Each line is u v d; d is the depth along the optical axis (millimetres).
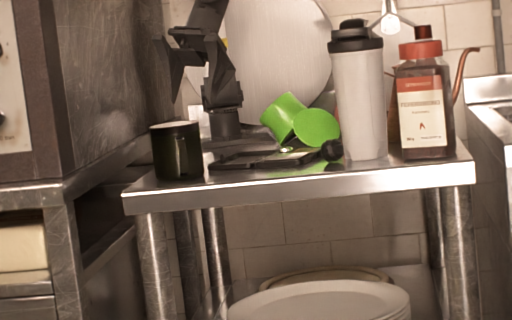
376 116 1679
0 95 1592
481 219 2093
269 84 2213
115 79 1973
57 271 1576
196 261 2544
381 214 2308
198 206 1629
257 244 2349
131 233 1942
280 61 2204
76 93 1708
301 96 2208
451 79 2248
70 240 1567
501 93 2186
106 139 1868
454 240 1611
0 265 1664
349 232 2322
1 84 1589
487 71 2237
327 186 1603
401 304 1767
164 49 1726
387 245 2317
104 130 1860
